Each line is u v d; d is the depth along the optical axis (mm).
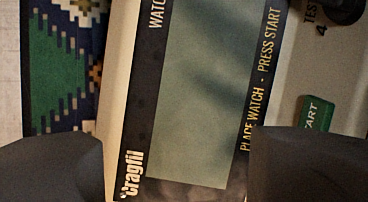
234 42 259
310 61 250
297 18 253
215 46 261
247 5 251
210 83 268
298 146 80
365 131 241
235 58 262
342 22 222
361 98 229
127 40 265
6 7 345
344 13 218
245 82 267
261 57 262
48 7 362
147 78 271
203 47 262
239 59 262
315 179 76
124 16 262
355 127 235
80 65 377
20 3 351
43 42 361
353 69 228
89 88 381
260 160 99
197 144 282
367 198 61
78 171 67
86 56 380
